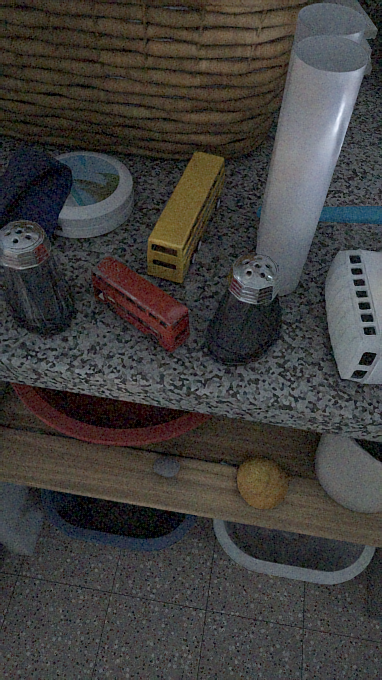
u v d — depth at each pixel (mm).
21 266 357
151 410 834
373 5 657
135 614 1083
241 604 1101
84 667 1028
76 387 403
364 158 539
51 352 393
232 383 383
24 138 530
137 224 473
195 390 380
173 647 1053
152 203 490
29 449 794
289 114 309
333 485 733
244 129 491
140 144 513
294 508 758
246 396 378
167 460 764
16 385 706
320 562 1092
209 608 1094
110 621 1075
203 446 807
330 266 410
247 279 341
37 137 526
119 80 447
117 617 1079
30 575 1118
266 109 486
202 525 1189
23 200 451
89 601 1094
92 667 1028
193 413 692
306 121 303
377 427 379
